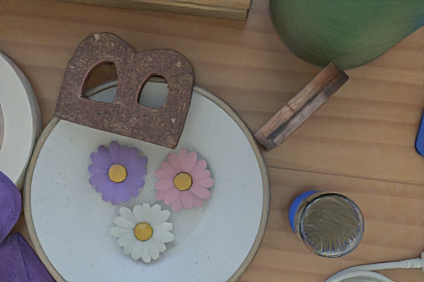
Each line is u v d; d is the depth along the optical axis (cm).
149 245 43.9
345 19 31.6
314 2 32.4
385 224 45.1
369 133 45.2
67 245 43.8
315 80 38.3
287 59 45.4
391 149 45.2
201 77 45.4
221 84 45.4
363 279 44.6
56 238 43.7
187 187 44.0
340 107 45.3
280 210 45.1
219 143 44.1
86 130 44.1
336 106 45.3
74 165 44.3
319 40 37.8
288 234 45.1
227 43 45.5
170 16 45.6
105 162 44.1
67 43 45.5
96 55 42.5
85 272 43.7
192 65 45.5
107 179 44.2
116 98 42.4
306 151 45.2
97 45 42.5
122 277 43.9
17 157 42.9
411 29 32.8
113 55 42.5
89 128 44.1
